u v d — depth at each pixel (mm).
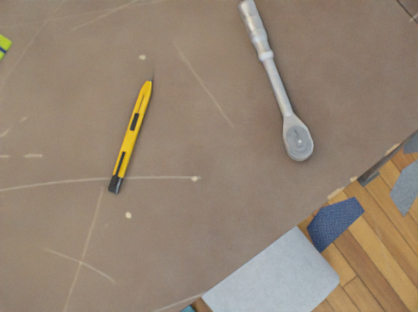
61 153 846
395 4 840
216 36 859
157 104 846
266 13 859
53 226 823
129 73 861
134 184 823
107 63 869
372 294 1578
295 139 778
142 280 793
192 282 785
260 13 860
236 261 785
